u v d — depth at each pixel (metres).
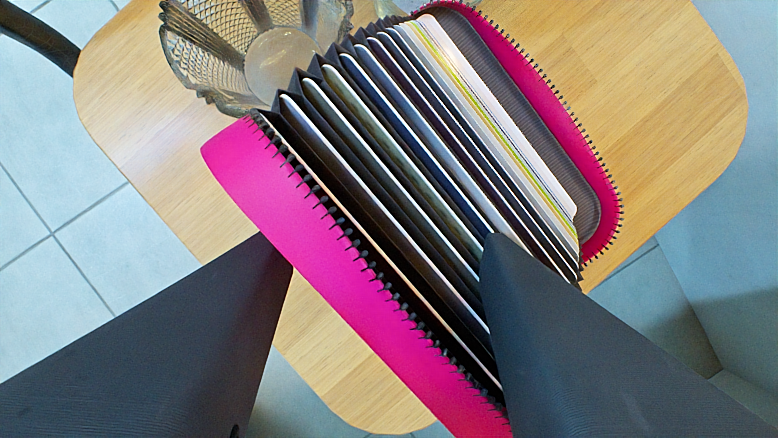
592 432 0.051
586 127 0.322
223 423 0.059
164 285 0.763
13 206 0.725
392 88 0.105
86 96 0.291
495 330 0.086
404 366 0.084
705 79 0.325
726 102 0.329
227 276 0.076
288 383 0.802
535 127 0.154
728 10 0.443
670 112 0.326
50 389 0.052
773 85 0.446
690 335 0.860
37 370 0.054
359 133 0.100
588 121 0.321
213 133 0.300
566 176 0.158
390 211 0.103
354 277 0.078
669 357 0.063
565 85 0.317
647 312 0.846
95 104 0.292
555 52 0.313
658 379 0.059
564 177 0.159
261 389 0.799
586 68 0.317
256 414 0.804
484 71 0.150
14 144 0.714
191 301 0.069
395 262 0.108
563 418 0.055
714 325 0.816
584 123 0.321
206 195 0.305
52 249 0.739
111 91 0.292
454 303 0.104
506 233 0.114
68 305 0.753
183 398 0.053
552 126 0.151
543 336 0.067
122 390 0.052
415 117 0.106
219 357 0.060
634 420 0.052
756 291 0.654
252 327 0.071
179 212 0.305
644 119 0.325
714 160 0.333
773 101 0.456
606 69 0.318
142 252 0.753
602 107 0.321
